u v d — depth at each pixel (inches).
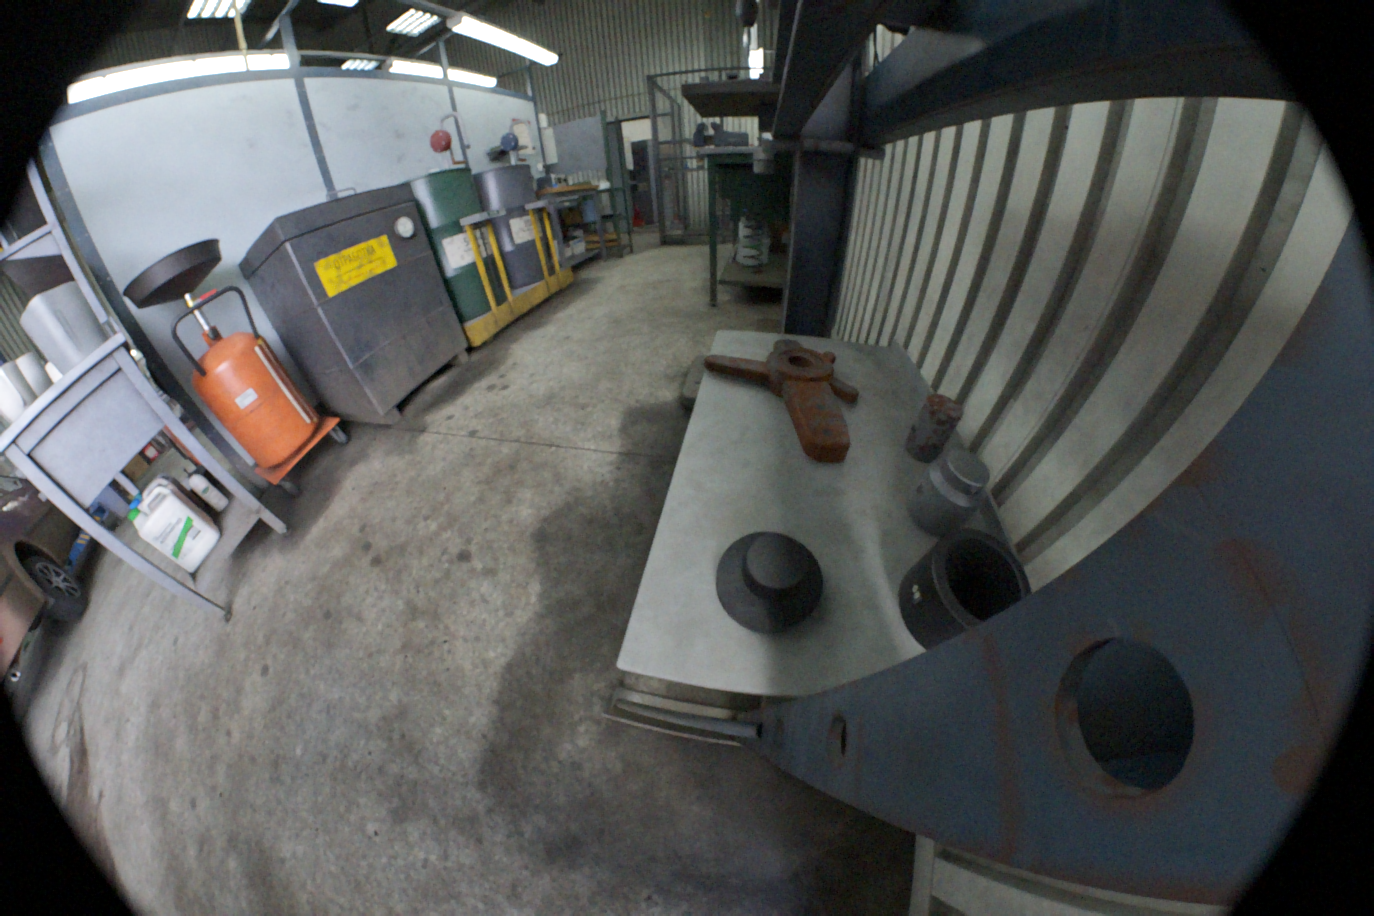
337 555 27.95
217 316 23.32
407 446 42.32
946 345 20.62
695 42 107.77
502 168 59.43
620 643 22.84
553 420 43.82
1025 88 2.54
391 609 23.91
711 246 62.82
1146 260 4.64
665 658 8.12
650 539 29.64
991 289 14.66
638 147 198.82
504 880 9.82
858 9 2.19
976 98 3.90
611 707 19.17
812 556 9.41
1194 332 3.31
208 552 18.97
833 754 4.00
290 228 21.50
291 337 34.25
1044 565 10.17
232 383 23.16
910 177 22.51
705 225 195.39
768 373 16.43
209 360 19.77
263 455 30.24
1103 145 4.35
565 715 18.81
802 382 15.12
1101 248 6.40
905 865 9.34
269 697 14.65
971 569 8.16
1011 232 11.83
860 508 11.27
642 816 13.93
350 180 38.81
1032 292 11.23
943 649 2.34
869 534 10.45
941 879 6.93
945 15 3.16
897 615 8.28
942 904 5.90
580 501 33.26
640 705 16.38
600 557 28.46
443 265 55.10
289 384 33.20
